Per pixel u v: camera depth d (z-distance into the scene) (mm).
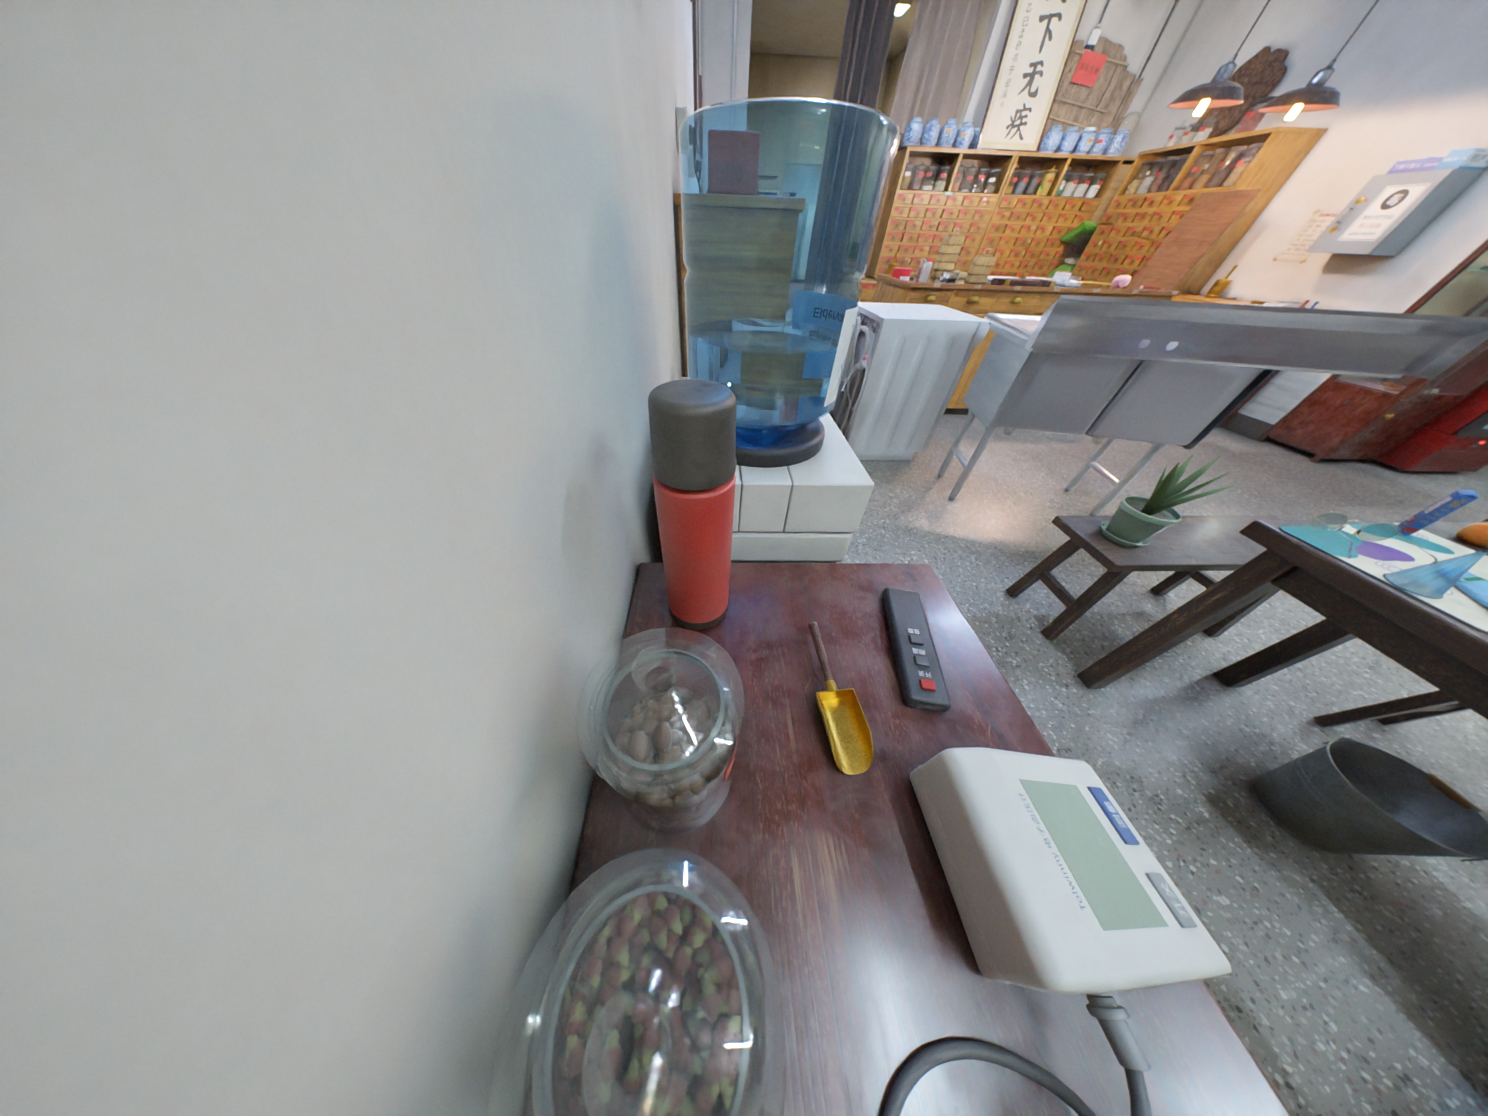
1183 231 3172
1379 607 714
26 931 53
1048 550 1881
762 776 310
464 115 148
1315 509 2254
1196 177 3259
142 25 64
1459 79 2218
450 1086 141
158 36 66
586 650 296
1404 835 825
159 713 66
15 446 52
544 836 222
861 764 318
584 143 288
